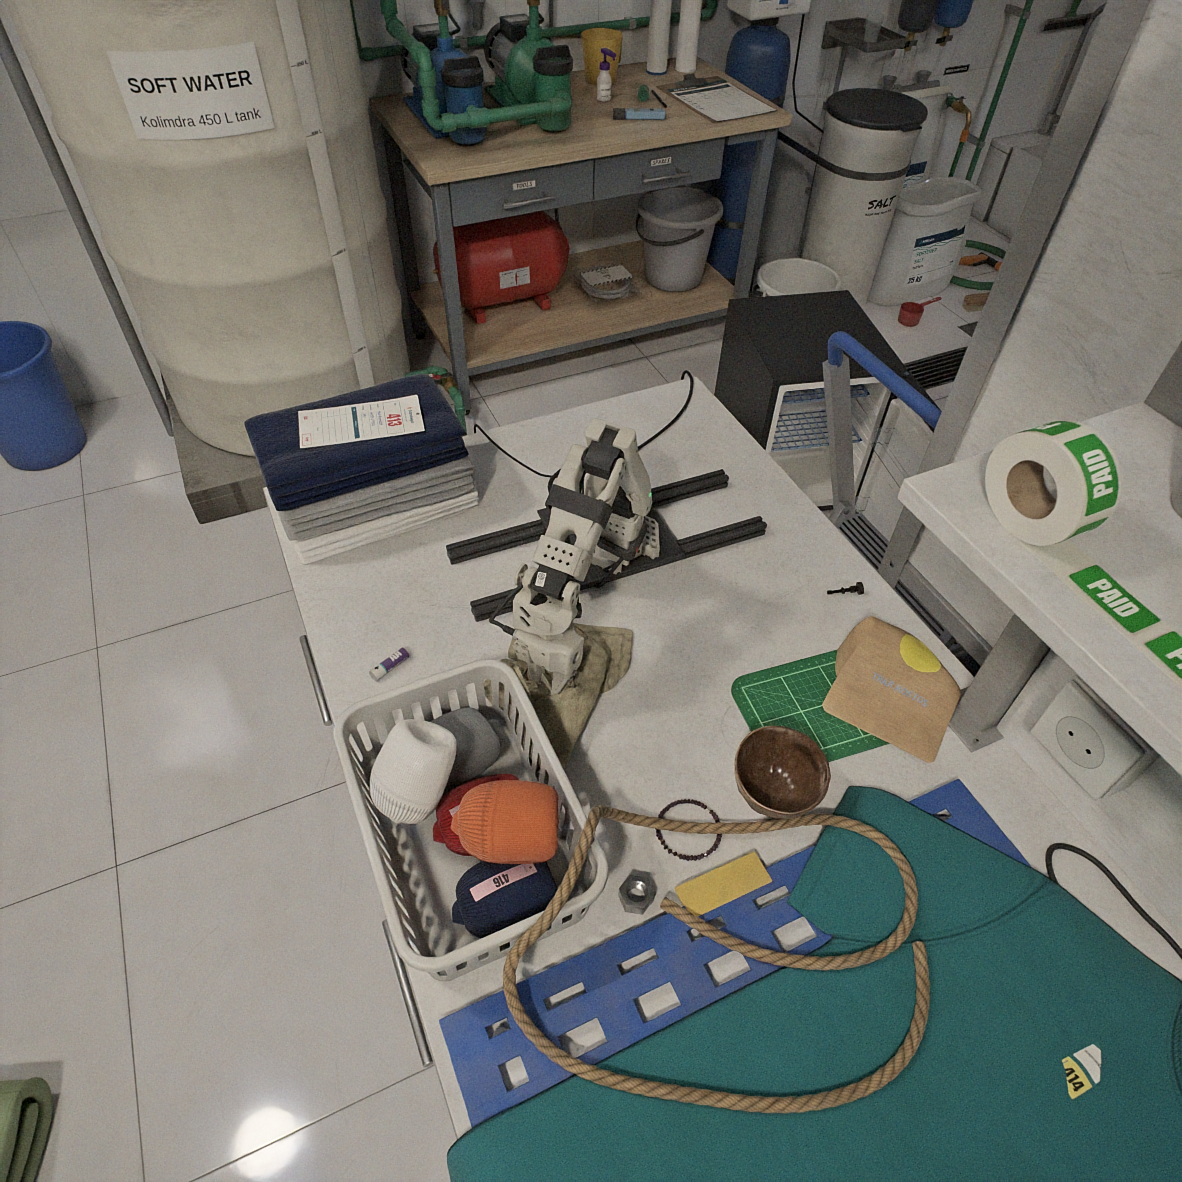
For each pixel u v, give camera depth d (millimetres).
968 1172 651
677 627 1030
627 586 1073
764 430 2180
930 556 1064
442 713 897
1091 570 520
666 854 836
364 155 2050
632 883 800
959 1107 680
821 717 943
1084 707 756
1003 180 3580
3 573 2247
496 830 720
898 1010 727
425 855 826
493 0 2433
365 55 2356
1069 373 805
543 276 2698
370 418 1059
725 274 3166
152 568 2269
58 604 2179
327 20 1788
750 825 842
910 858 819
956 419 947
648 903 788
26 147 2215
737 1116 673
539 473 1208
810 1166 651
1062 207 761
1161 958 778
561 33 2534
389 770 762
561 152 2237
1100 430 619
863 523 1769
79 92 1706
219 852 1743
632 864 828
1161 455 601
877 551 1713
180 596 2204
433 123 2083
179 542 2335
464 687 886
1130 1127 672
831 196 2793
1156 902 805
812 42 2932
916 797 883
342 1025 1530
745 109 2457
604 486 950
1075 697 762
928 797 868
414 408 1074
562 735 896
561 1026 718
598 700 956
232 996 1559
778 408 2135
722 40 2794
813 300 2320
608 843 842
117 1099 1446
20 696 1989
